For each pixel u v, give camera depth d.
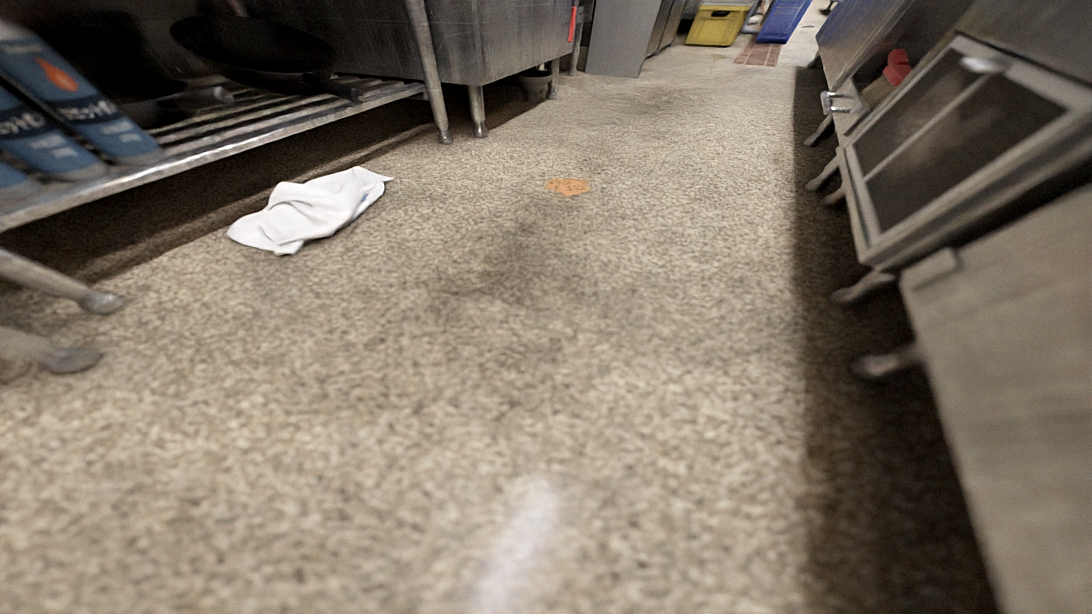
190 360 0.391
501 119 1.013
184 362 0.389
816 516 0.278
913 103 0.438
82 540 0.268
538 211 0.629
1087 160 0.227
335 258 0.528
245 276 0.497
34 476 0.301
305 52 0.733
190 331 0.422
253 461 0.310
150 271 0.506
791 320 0.433
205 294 0.470
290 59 0.739
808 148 0.846
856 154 0.517
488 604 0.240
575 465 0.307
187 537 0.269
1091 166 0.229
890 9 0.681
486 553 0.261
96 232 0.581
